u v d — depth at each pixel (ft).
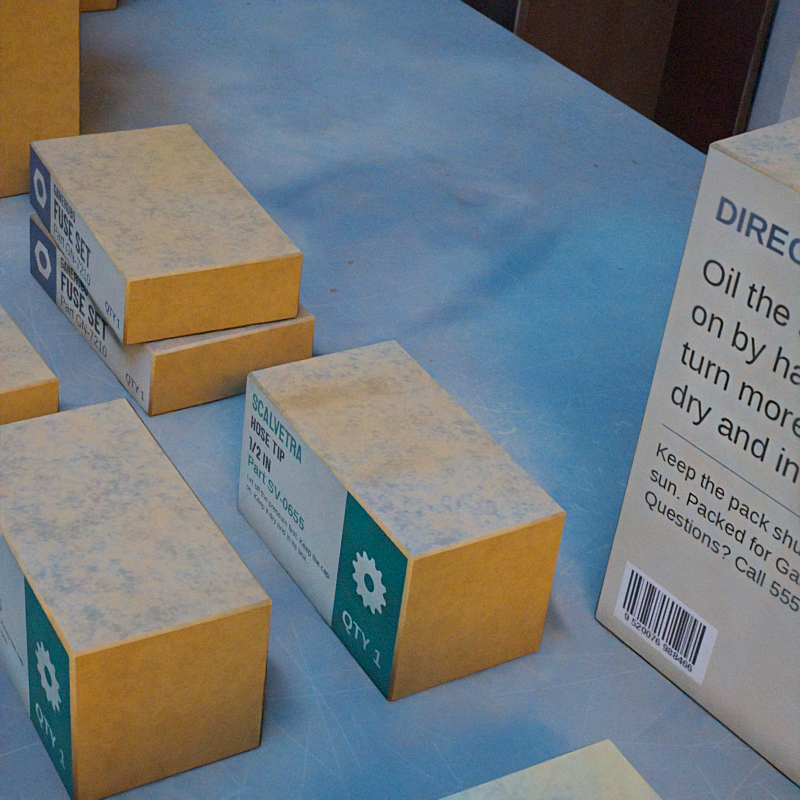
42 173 1.789
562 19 3.212
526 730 1.358
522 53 2.645
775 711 1.332
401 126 2.352
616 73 3.376
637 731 1.372
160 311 1.625
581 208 2.193
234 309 1.667
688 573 1.368
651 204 2.228
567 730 1.364
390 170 2.226
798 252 1.179
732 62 3.275
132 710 1.206
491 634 1.388
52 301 1.843
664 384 1.326
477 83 2.518
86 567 1.224
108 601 1.195
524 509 1.347
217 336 1.669
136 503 1.296
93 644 1.155
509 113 2.435
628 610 1.443
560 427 1.744
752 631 1.327
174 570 1.233
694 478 1.330
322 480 1.385
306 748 1.314
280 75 2.459
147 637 1.172
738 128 3.316
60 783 1.255
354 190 2.163
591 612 1.494
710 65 3.330
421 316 1.907
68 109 2.019
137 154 1.815
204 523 1.285
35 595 1.197
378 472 1.367
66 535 1.252
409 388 1.478
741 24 3.230
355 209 2.117
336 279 1.958
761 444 1.261
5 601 1.290
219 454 1.635
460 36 2.678
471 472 1.382
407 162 2.253
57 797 1.243
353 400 1.453
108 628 1.171
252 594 1.221
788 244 1.184
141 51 2.476
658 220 2.189
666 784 1.325
